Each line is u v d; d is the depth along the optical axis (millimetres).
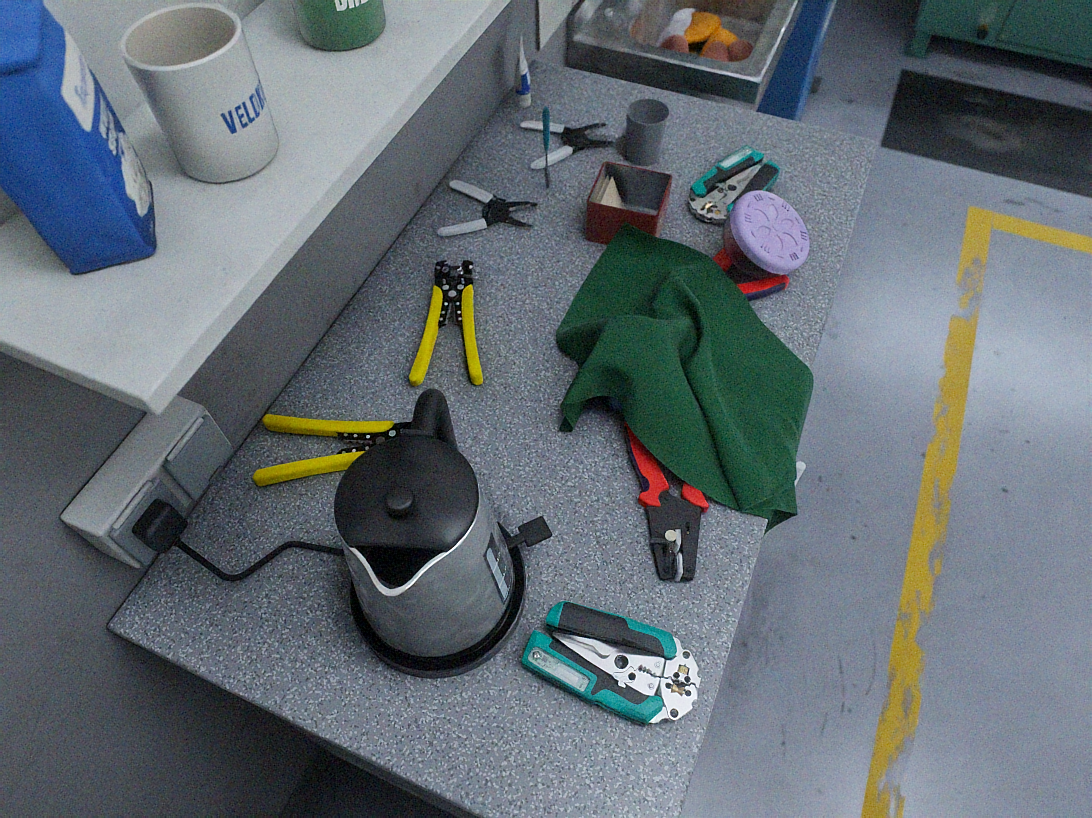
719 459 868
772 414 902
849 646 1641
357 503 605
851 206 1108
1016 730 1540
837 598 1701
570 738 711
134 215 488
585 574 801
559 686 732
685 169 1159
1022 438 1925
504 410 918
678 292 966
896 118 2652
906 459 1897
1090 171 2485
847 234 1076
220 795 1144
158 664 889
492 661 752
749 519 833
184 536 832
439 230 1080
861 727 1549
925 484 1856
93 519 671
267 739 1234
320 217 556
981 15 2660
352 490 612
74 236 479
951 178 2479
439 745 709
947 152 2545
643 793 684
